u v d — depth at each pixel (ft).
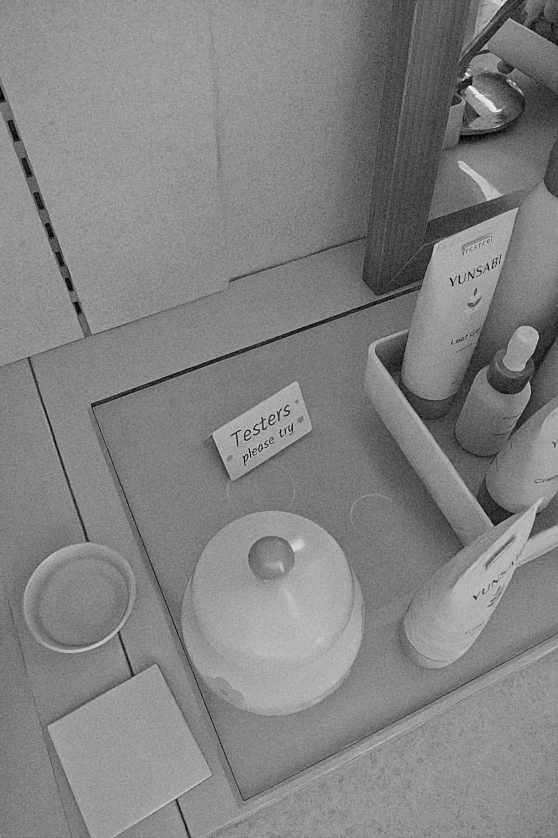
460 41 1.275
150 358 1.679
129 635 1.294
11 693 1.228
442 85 1.339
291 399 1.466
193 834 1.104
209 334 1.723
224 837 1.171
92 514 1.438
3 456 1.519
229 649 0.953
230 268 1.808
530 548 1.167
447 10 1.208
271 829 1.178
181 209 1.531
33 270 1.480
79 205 1.403
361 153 1.688
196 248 1.645
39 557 1.383
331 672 1.040
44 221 1.397
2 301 1.508
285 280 1.832
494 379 1.218
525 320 1.259
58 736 1.172
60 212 1.396
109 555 1.322
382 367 1.353
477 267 1.112
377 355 1.424
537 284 1.186
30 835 1.098
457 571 0.879
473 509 1.187
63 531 1.416
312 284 1.824
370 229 1.667
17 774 1.151
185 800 1.133
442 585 0.903
